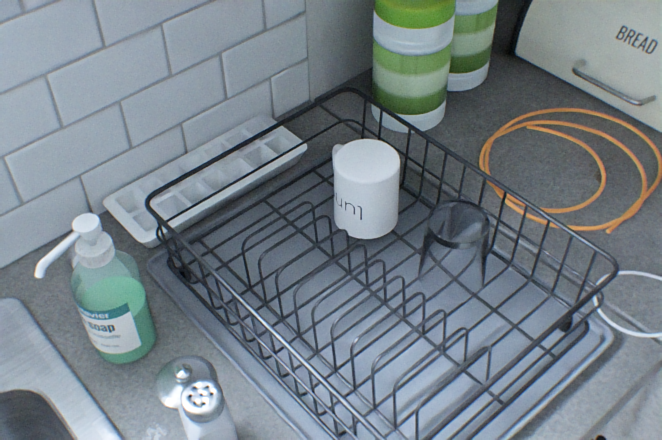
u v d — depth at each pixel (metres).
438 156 1.106
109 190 1.026
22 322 0.916
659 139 1.119
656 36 1.096
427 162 1.098
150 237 0.967
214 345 0.884
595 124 1.146
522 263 0.963
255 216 1.027
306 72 1.161
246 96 1.104
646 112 1.126
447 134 1.139
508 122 1.148
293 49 1.116
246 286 0.918
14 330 0.909
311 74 1.180
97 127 0.958
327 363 0.840
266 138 1.131
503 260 0.932
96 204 1.024
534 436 0.801
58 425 0.870
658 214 1.016
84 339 0.900
